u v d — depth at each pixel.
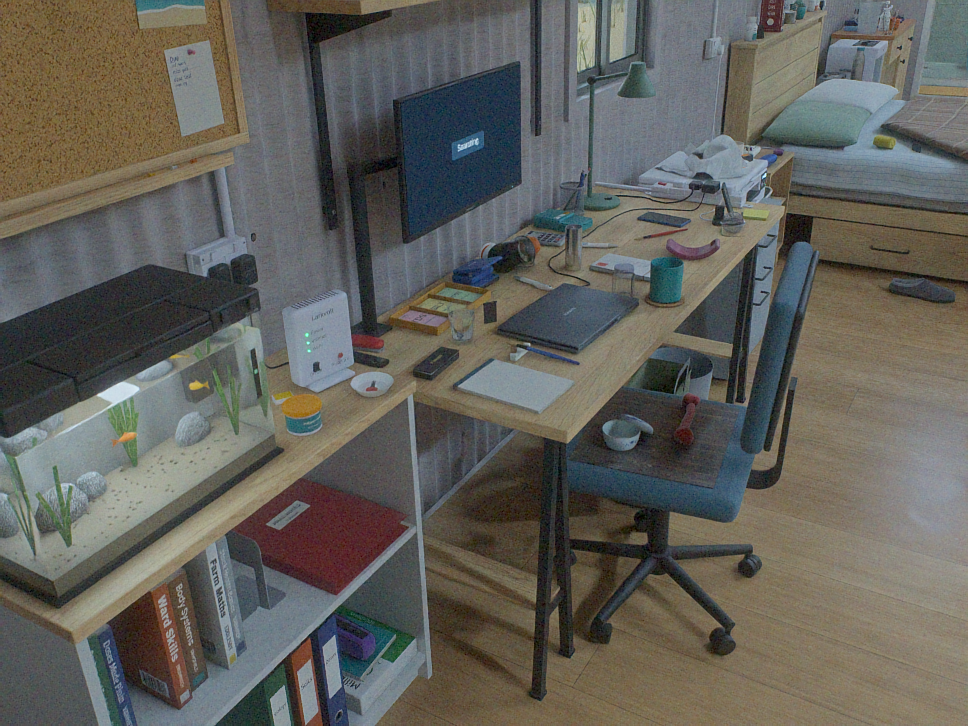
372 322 2.173
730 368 3.148
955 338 3.754
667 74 3.737
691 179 3.258
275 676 1.703
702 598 2.271
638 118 3.559
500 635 2.313
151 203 1.666
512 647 2.275
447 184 2.159
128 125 1.544
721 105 4.437
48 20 1.387
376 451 1.958
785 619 2.338
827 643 2.261
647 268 2.487
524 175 2.858
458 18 2.356
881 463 2.957
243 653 1.665
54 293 1.535
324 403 1.768
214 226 1.786
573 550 2.605
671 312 2.254
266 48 1.815
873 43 5.846
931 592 2.414
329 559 1.842
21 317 1.395
